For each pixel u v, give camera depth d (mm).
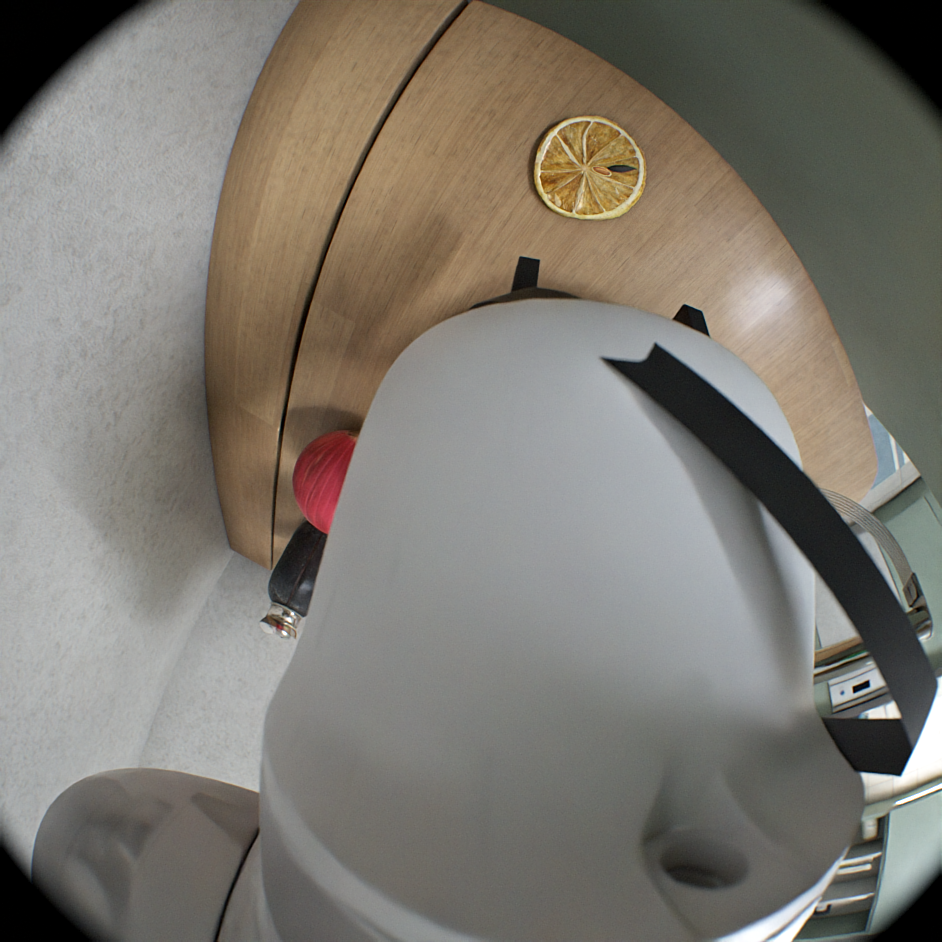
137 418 154
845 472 167
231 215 120
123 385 127
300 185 111
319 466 183
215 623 437
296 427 239
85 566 133
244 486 319
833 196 72
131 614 212
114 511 159
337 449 189
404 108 84
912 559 677
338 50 56
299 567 212
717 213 95
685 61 61
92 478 125
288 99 74
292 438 249
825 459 166
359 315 167
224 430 257
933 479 125
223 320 174
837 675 109
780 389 145
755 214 88
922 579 599
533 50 58
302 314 169
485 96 78
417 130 92
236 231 128
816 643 992
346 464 186
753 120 72
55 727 79
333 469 183
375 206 121
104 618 164
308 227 129
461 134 93
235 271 147
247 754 353
